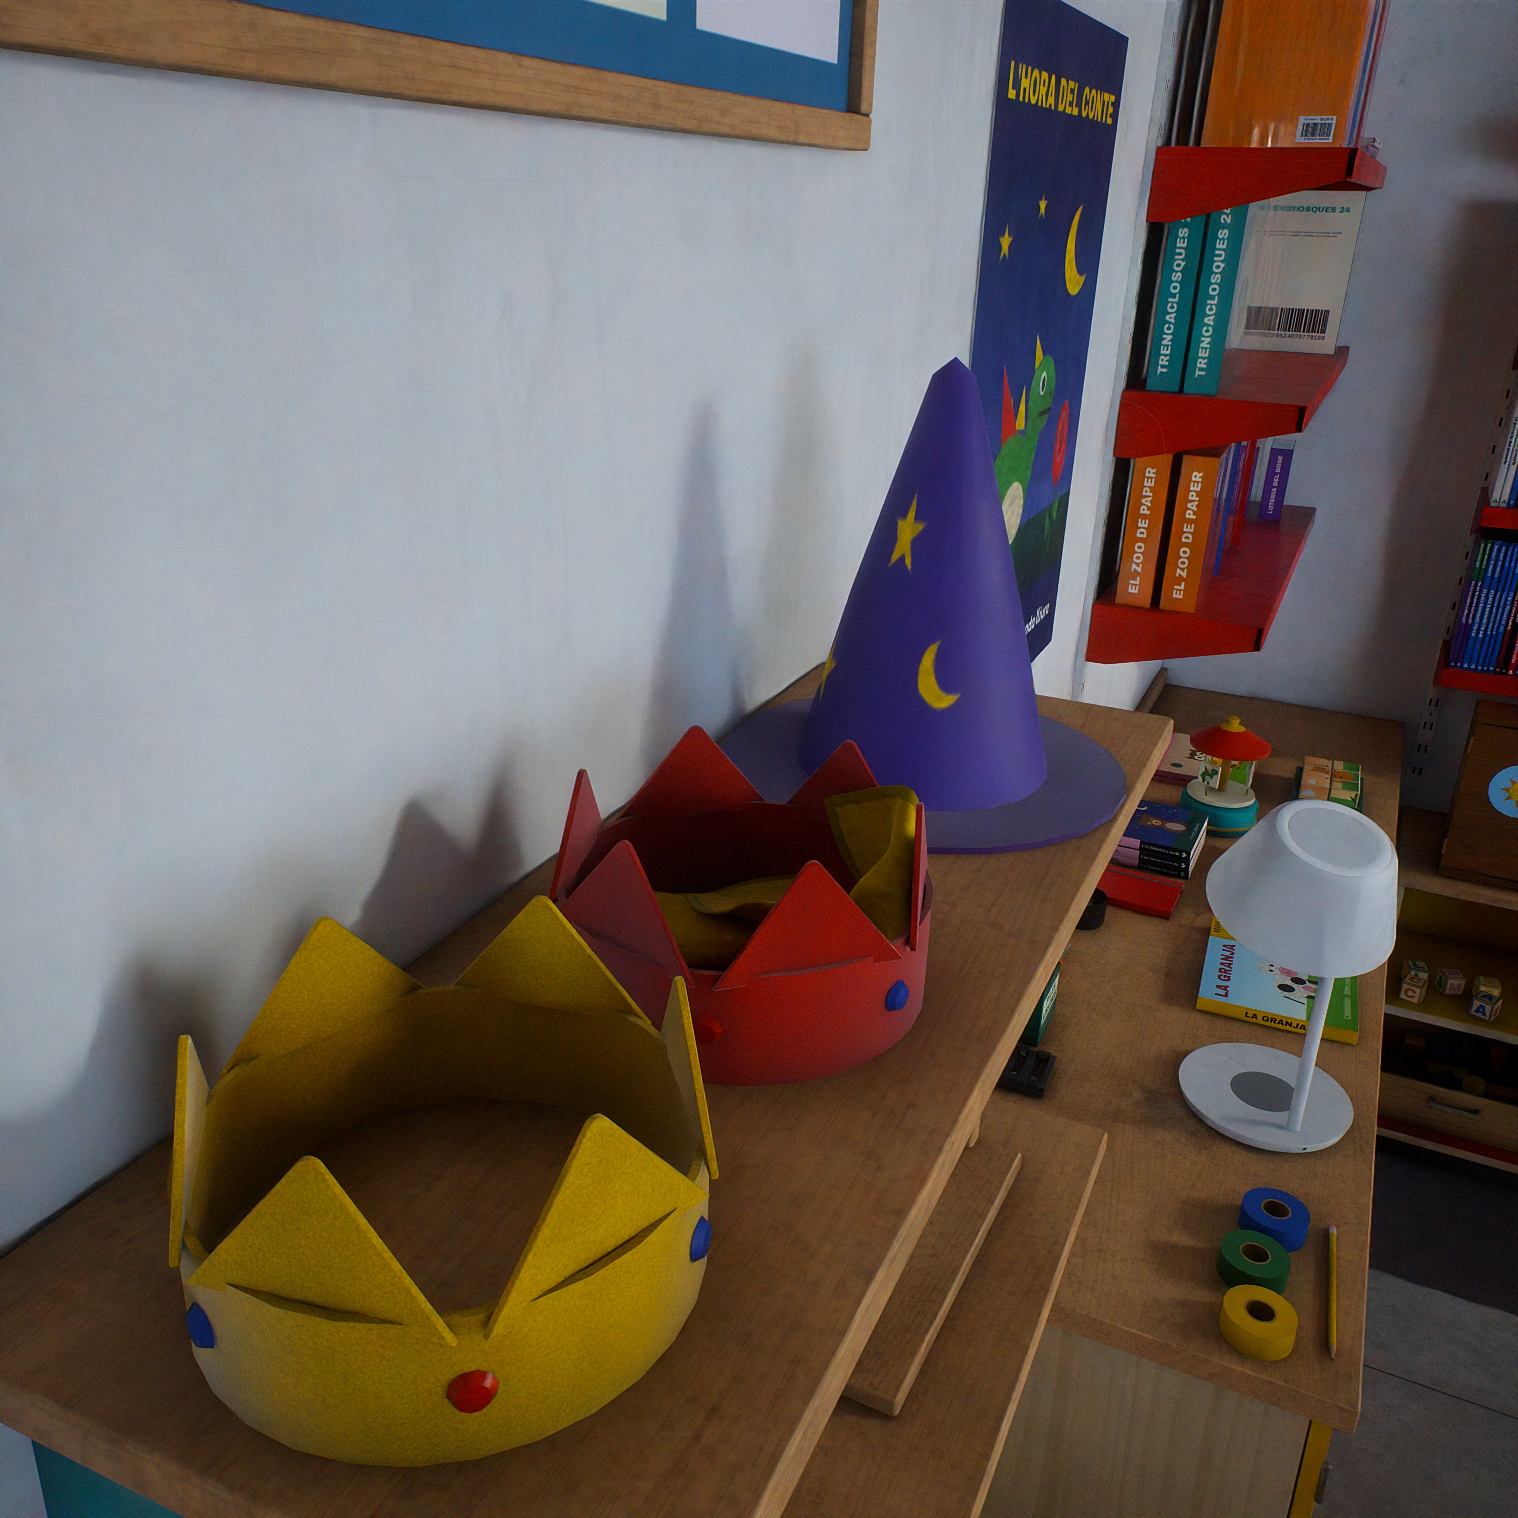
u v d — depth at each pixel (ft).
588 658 2.329
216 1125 1.448
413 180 1.714
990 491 2.490
